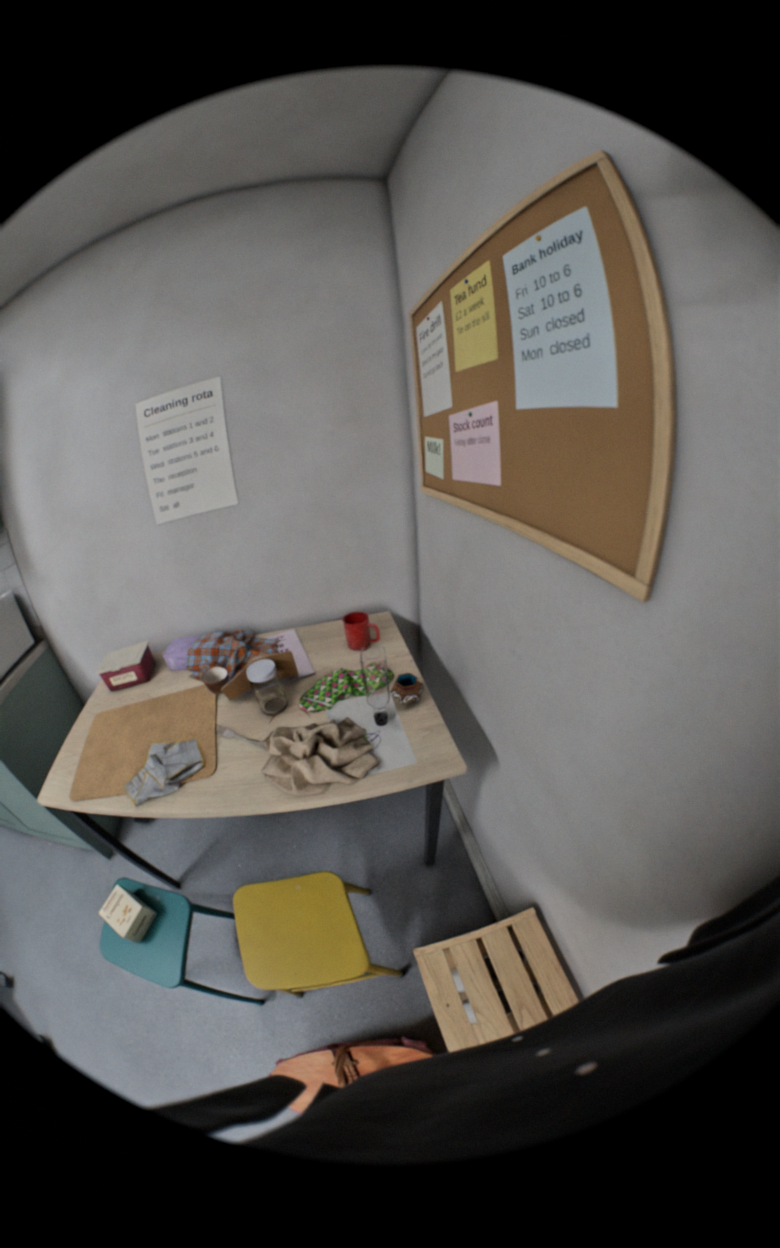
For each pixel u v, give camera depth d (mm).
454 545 801
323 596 1141
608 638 351
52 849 747
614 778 344
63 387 520
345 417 874
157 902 484
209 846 1035
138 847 949
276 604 1112
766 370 71
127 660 848
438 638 1075
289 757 616
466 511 693
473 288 372
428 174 249
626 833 307
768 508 122
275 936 475
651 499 236
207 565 985
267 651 981
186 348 632
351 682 863
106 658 862
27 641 787
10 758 529
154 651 1070
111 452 710
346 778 584
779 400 74
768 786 119
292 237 505
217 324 622
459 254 362
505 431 457
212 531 938
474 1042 228
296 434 866
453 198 261
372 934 759
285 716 767
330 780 581
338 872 984
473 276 354
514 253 244
